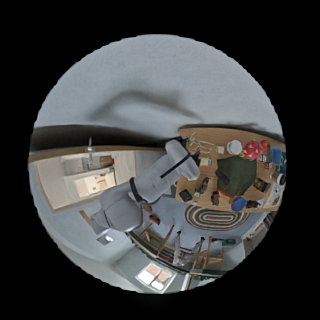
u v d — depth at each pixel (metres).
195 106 0.160
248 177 0.137
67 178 0.953
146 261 0.764
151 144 1.155
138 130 0.468
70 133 0.174
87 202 0.594
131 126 0.374
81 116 0.117
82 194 2.272
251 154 0.097
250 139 0.109
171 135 0.630
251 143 0.091
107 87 0.065
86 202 0.579
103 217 0.094
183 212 0.955
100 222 0.092
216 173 0.255
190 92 0.102
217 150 0.228
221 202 0.247
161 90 0.111
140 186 0.109
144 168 1.360
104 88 0.064
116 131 0.421
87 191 3.812
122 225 0.071
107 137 0.532
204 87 0.069
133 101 0.151
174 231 1.146
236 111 0.083
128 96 0.123
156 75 0.062
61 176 0.666
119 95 0.109
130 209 0.096
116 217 0.075
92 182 4.433
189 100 0.137
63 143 0.227
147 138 0.785
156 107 0.197
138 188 0.107
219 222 0.534
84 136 0.323
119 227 0.070
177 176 0.137
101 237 0.576
